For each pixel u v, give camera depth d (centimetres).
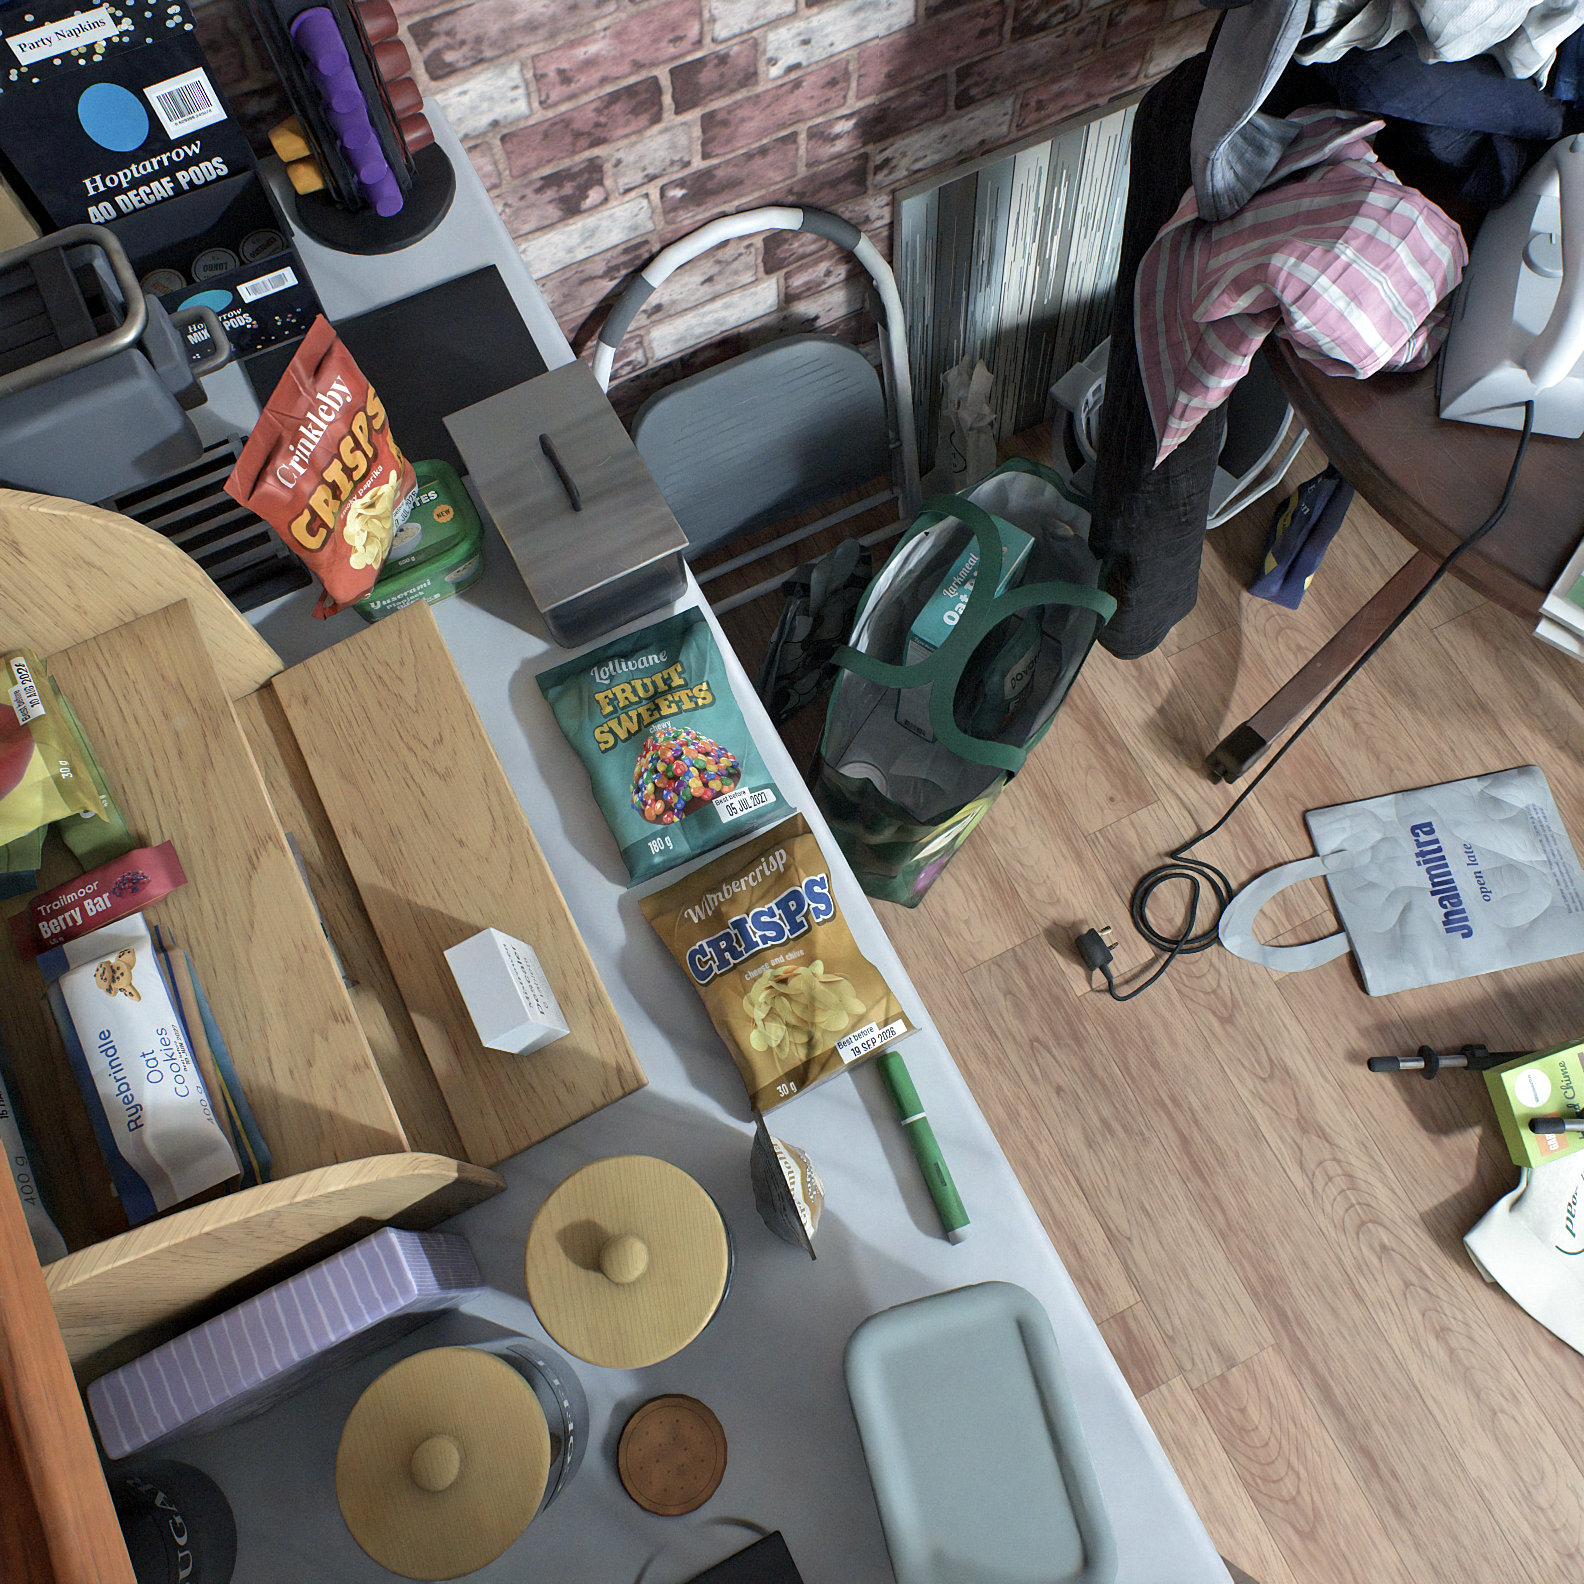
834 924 88.1
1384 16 106.9
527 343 106.2
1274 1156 169.4
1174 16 150.3
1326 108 116.9
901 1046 88.7
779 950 86.9
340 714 93.3
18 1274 30.1
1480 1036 174.1
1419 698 189.3
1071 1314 83.3
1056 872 181.5
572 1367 82.5
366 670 93.9
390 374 105.3
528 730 96.1
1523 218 114.8
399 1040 87.6
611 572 91.2
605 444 94.4
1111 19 146.0
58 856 77.8
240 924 76.4
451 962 79.7
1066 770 186.2
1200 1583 78.6
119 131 95.3
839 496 200.3
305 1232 67.2
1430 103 110.7
